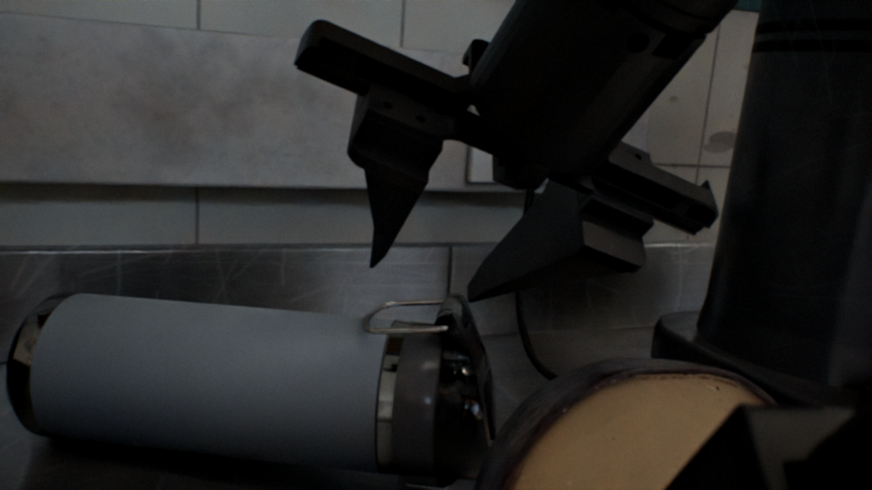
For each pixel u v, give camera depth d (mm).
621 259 284
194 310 406
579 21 224
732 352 517
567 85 235
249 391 375
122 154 483
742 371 493
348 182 540
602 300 692
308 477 408
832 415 110
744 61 706
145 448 425
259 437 379
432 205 626
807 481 103
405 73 261
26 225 522
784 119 483
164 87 483
